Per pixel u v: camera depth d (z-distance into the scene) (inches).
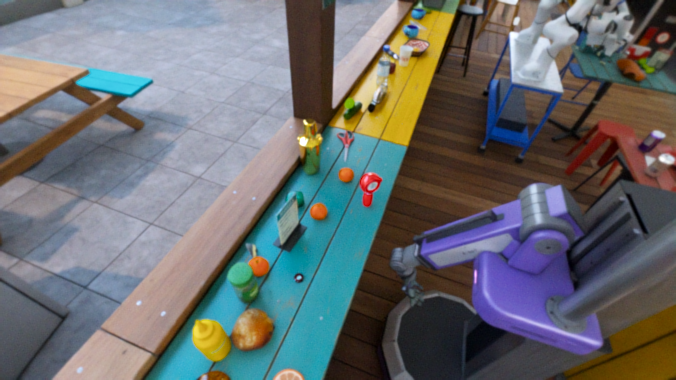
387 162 50.42
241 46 167.01
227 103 127.29
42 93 72.01
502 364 43.58
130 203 88.39
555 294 29.82
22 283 56.26
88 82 98.57
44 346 62.10
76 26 171.93
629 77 98.58
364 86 67.64
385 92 63.83
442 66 164.45
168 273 32.83
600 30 93.98
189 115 119.91
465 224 33.53
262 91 135.57
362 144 53.32
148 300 30.73
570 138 124.30
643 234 24.73
